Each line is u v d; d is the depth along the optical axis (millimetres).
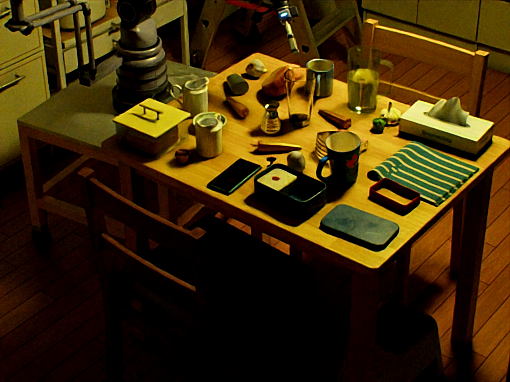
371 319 2509
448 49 3123
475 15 4608
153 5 3251
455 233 3352
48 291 3389
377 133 2865
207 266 2357
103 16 4113
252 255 2806
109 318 2783
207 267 2358
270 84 2995
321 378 3039
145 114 2809
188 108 2934
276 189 2564
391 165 2700
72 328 3234
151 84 3318
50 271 3478
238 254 2810
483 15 4582
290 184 2596
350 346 2566
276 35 5017
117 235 3346
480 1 4572
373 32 3253
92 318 3274
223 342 2546
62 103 3430
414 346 2836
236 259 2792
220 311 2612
